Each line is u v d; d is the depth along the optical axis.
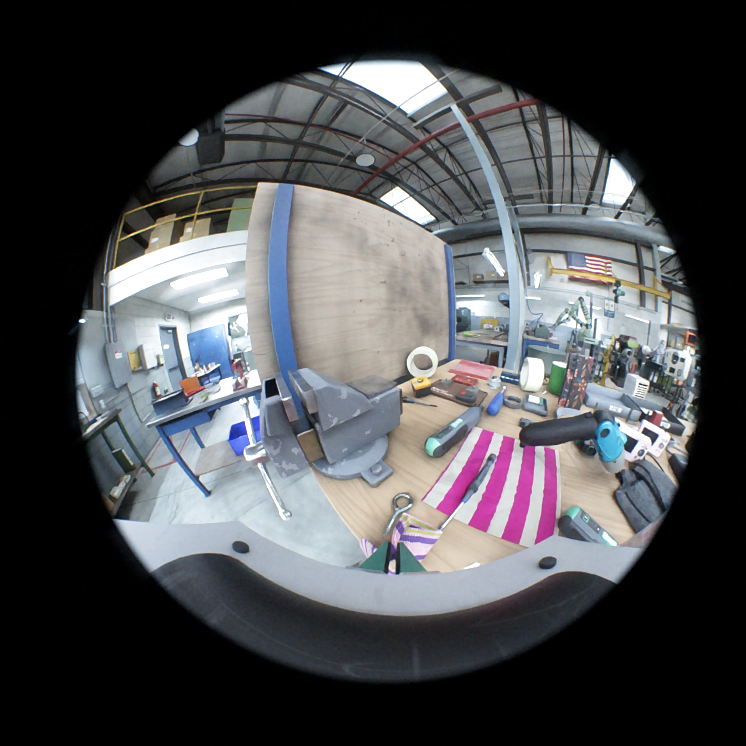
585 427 0.107
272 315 0.260
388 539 0.115
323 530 0.636
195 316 2.562
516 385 0.438
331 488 0.183
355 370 0.453
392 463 0.229
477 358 4.085
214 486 0.659
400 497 0.170
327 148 0.898
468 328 6.018
